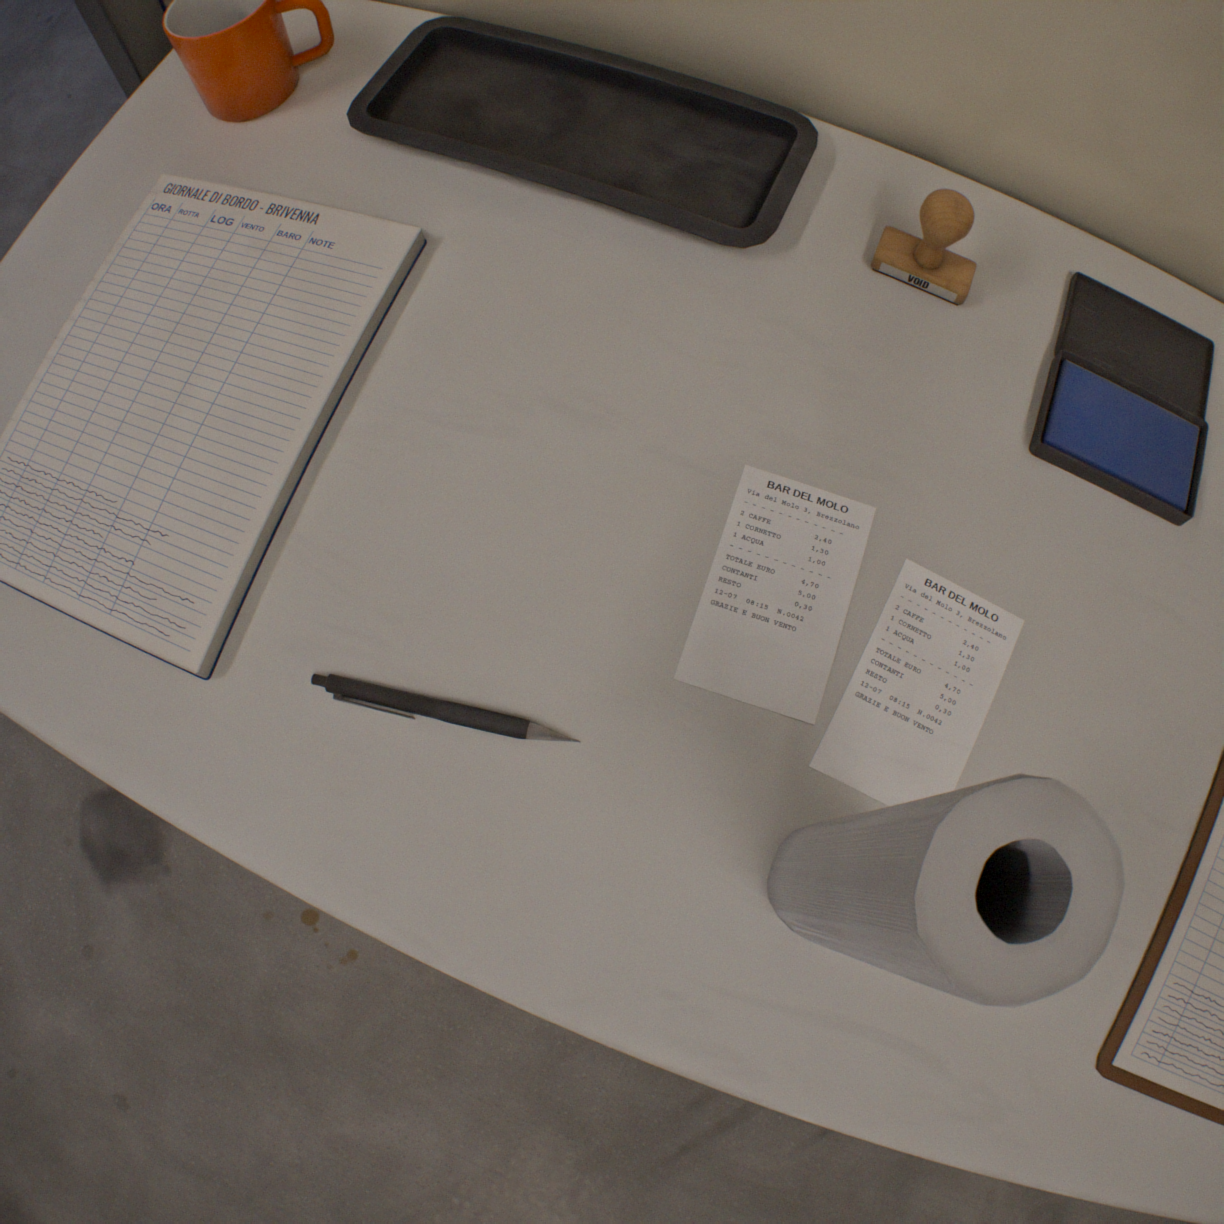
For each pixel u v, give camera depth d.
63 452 0.512
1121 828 0.462
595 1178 1.066
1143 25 0.410
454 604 0.500
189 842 1.191
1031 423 0.530
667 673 0.489
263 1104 1.088
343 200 0.578
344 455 0.525
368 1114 1.089
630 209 0.549
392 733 0.480
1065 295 0.557
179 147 0.598
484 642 0.494
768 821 0.467
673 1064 0.432
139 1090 1.086
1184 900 0.446
